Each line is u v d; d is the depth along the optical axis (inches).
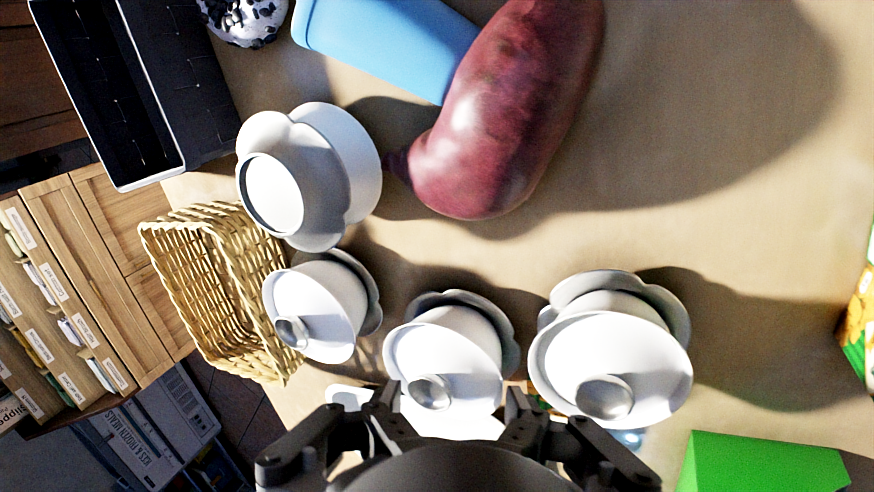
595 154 9.46
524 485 3.15
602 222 10.18
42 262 47.36
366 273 13.44
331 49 8.60
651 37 7.78
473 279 12.79
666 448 12.80
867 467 9.93
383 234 13.45
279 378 16.69
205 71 12.37
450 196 8.84
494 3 8.74
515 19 6.60
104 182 54.01
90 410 55.07
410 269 13.69
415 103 10.76
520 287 12.20
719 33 7.21
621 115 8.79
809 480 9.56
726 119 7.88
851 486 10.42
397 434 5.51
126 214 57.06
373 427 6.09
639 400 9.20
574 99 7.03
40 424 53.44
